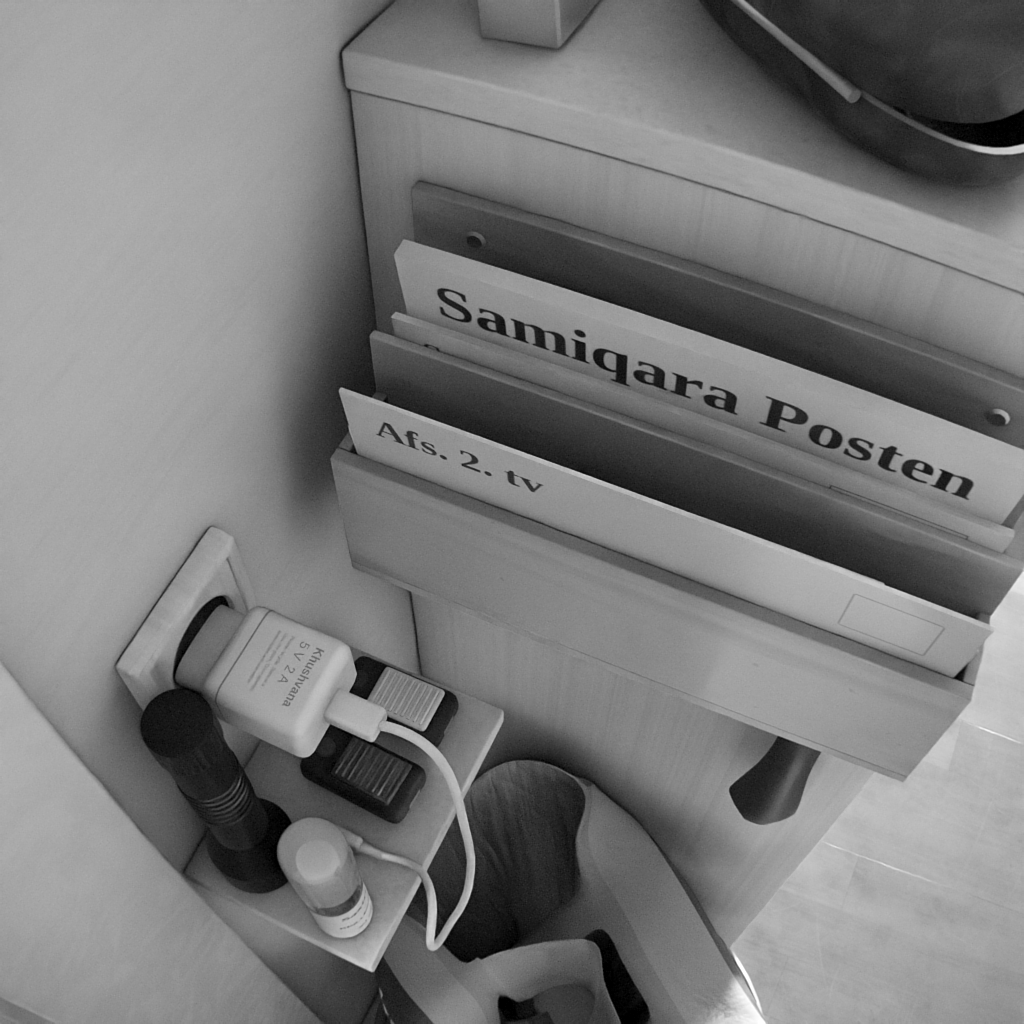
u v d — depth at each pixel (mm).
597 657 433
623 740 677
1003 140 317
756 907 821
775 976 1052
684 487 386
